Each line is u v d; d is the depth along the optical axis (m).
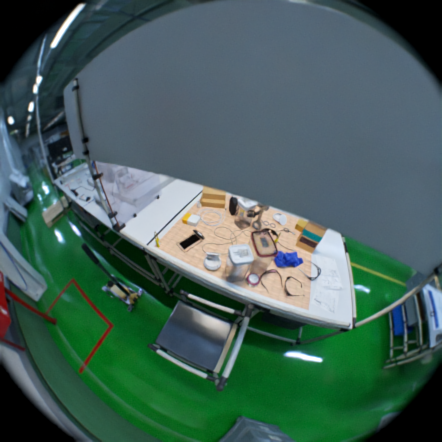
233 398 0.817
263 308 0.806
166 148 0.427
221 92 0.269
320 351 1.135
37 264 1.356
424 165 0.117
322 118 0.222
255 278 0.842
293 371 1.006
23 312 0.493
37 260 1.406
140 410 0.554
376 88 0.111
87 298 1.337
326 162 0.274
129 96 0.339
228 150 0.360
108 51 0.211
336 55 0.113
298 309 0.735
